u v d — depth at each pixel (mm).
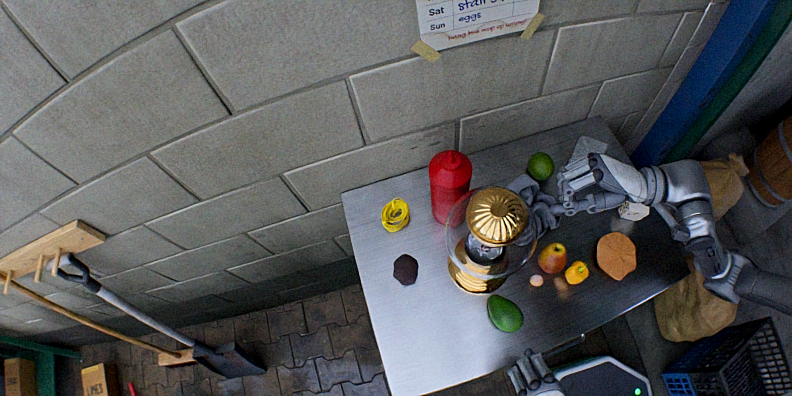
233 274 1108
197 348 1137
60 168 458
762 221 1176
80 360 1464
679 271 628
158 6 327
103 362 1471
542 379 425
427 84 603
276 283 1288
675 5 542
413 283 709
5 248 554
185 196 665
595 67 677
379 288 712
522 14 500
